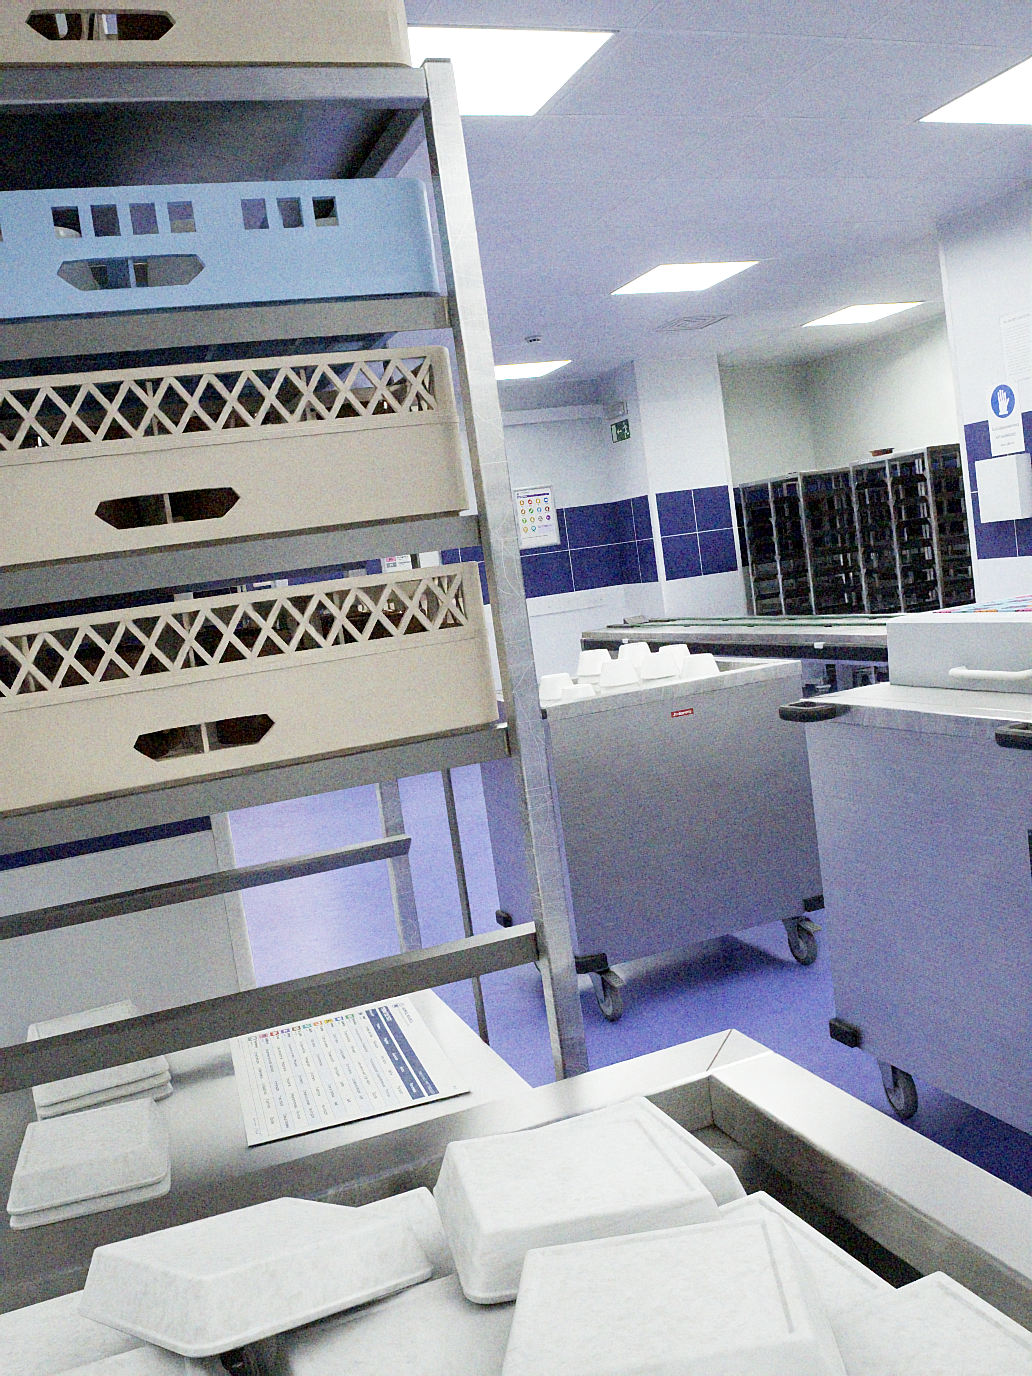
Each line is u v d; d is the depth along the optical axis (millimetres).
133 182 1156
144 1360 521
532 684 1022
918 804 2282
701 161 4435
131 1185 1015
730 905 3471
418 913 4734
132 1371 514
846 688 4227
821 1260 576
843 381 9831
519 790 1037
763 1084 855
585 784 3288
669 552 9173
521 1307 484
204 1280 517
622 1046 3194
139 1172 1020
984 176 5115
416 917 1557
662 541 9147
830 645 4175
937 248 6455
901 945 2400
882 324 8844
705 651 4971
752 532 9949
